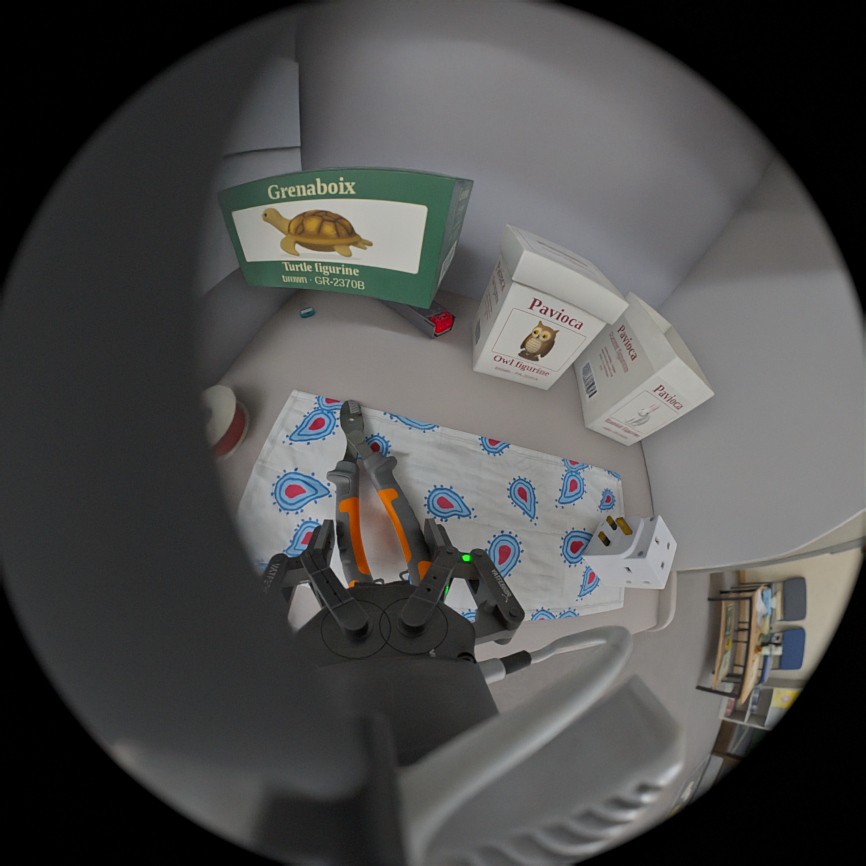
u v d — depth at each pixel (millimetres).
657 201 114
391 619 82
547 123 92
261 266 128
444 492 203
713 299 136
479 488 209
